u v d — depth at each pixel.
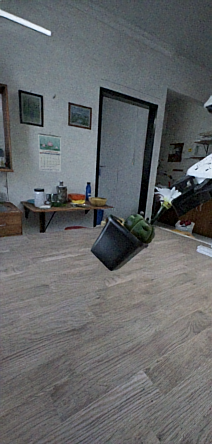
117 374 0.402
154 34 2.559
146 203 3.392
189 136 4.591
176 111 4.796
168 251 1.061
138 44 2.575
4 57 1.901
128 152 3.675
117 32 2.395
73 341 0.472
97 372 0.404
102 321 0.541
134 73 2.652
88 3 2.105
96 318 0.550
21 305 0.582
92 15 2.195
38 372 0.396
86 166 2.641
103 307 0.596
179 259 0.969
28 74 2.037
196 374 0.412
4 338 0.469
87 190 2.645
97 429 0.315
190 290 0.713
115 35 2.392
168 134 5.049
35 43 1.999
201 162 0.379
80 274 0.774
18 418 0.322
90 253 0.973
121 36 2.433
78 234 1.243
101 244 0.363
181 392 0.376
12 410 0.332
